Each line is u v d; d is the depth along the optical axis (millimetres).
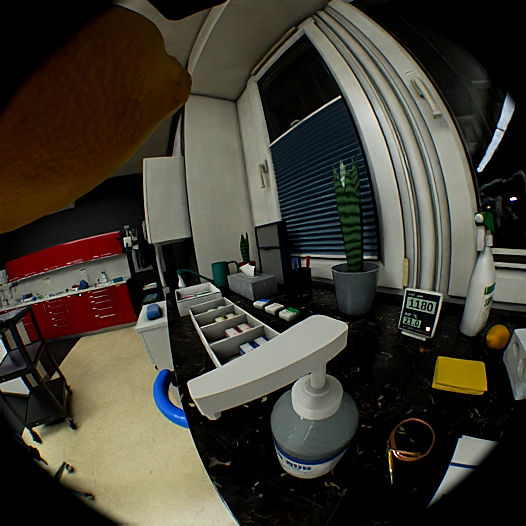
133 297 2735
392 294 463
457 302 268
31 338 1151
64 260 1888
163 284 2171
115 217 2669
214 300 556
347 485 51
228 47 466
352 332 334
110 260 2666
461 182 202
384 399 147
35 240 1575
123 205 2736
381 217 443
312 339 69
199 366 294
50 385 546
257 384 51
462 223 229
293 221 804
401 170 356
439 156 231
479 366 79
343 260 617
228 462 102
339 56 294
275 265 798
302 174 692
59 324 1656
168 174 889
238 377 52
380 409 134
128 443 514
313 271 749
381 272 476
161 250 3241
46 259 1631
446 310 269
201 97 882
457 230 246
